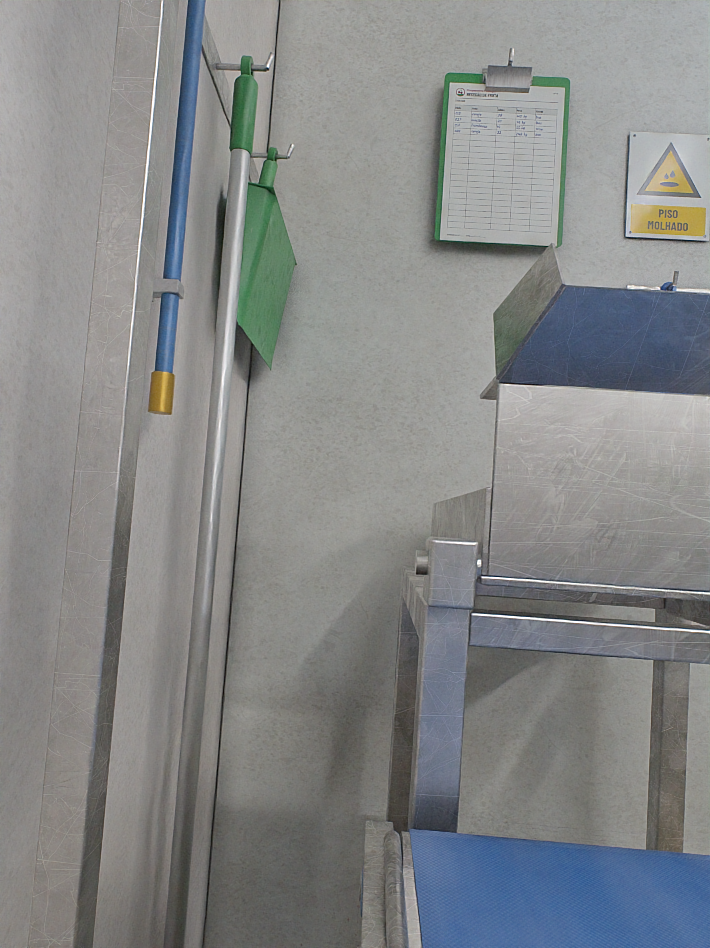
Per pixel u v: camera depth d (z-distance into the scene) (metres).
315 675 1.176
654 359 0.547
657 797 0.980
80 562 0.409
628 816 1.142
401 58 1.248
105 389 0.416
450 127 1.203
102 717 0.411
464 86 1.207
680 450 0.569
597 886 0.450
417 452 1.197
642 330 0.528
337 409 1.207
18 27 0.425
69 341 0.522
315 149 1.242
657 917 0.418
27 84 0.440
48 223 0.478
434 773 0.563
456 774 0.562
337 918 1.147
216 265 0.944
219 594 1.103
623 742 1.151
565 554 0.567
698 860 0.497
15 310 0.444
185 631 0.912
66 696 0.403
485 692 1.164
